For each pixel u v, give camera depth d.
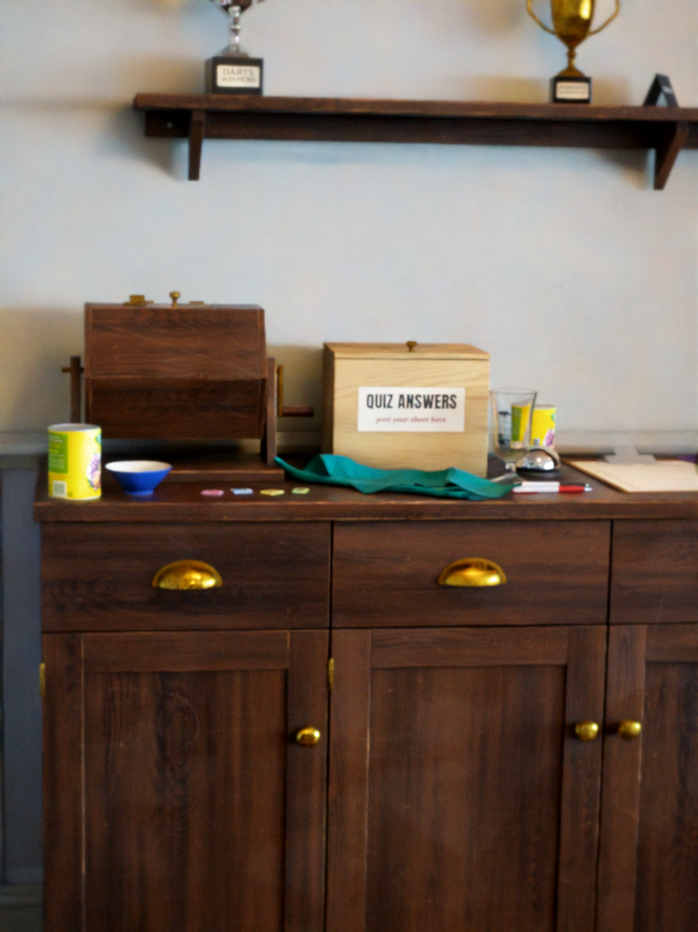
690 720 2.892
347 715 2.806
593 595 2.831
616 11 3.050
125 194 3.086
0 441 3.096
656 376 3.259
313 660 2.785
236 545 2.743
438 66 3.126
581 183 3.189
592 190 3.194
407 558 2.782
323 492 2.810
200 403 2.870
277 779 2.814
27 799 3.218
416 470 2.934
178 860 2.812
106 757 2.772
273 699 2.794
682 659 2.867
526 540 2.803
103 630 2.735
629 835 2.898
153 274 3.112
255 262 3.133
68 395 3.123
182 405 2.869
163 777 2.789
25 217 3.069
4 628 3.169
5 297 3.084
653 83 3.058
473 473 2.979
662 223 3.219
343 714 2.804
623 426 3.264
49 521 2.680
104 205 3.084
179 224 3.106
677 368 3.262
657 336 3.249
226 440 3.150
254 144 3.103
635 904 2.926
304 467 3.055
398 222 3.156
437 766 2.846
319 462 2.960
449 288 3.185
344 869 2.842
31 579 3.161
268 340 3.155
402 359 2.942
